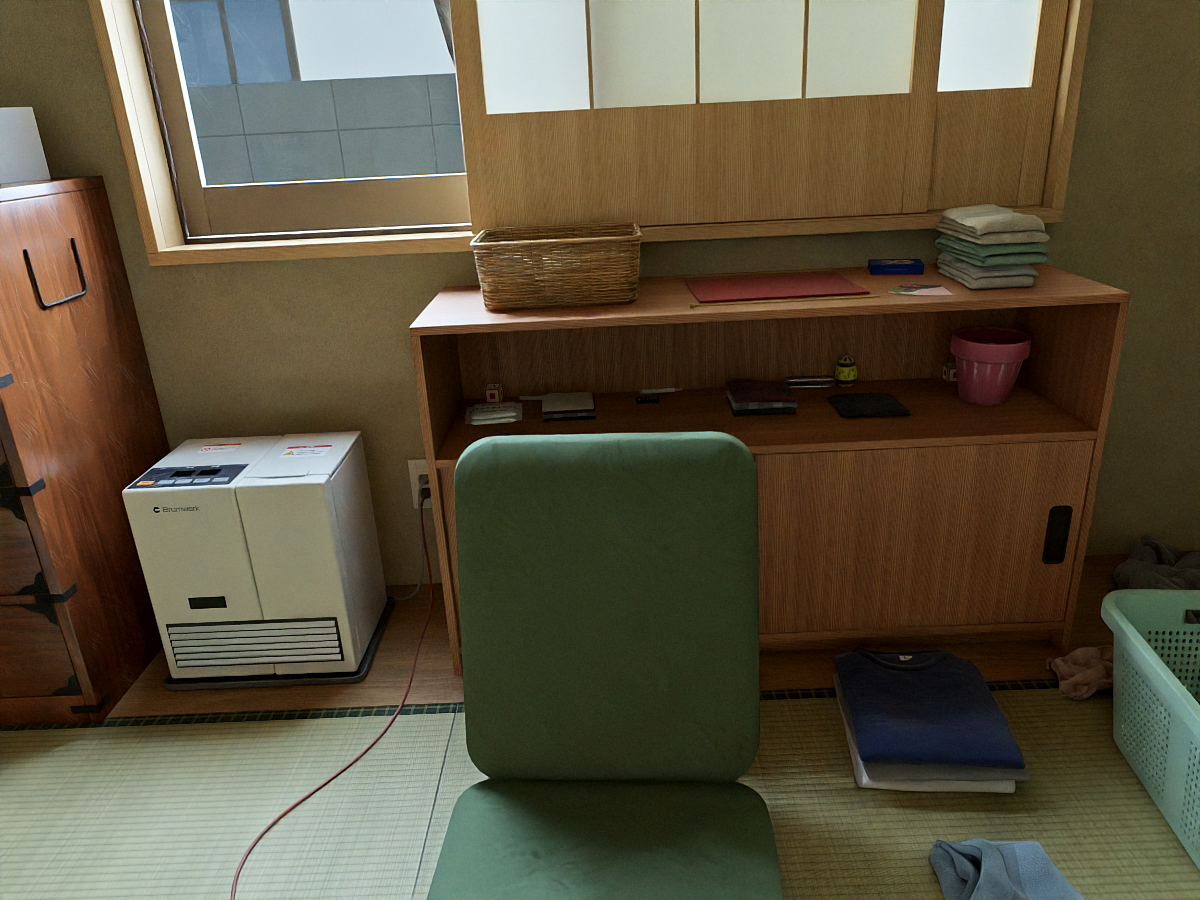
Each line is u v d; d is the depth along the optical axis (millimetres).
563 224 1704
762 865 1130
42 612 1529
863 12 1579
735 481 1219
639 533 1236
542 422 1694
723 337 1812
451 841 1195
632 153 1656
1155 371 1859
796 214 1698
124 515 1718
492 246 1473
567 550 1247
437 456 1550
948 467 1542
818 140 1648
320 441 1749
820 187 1680
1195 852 1197
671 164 1663
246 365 1847
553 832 1193
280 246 1710
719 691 1249
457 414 1764
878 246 1761
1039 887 1146
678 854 1146
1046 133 1673
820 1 1573
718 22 1585
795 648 1725
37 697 1596
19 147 1577
